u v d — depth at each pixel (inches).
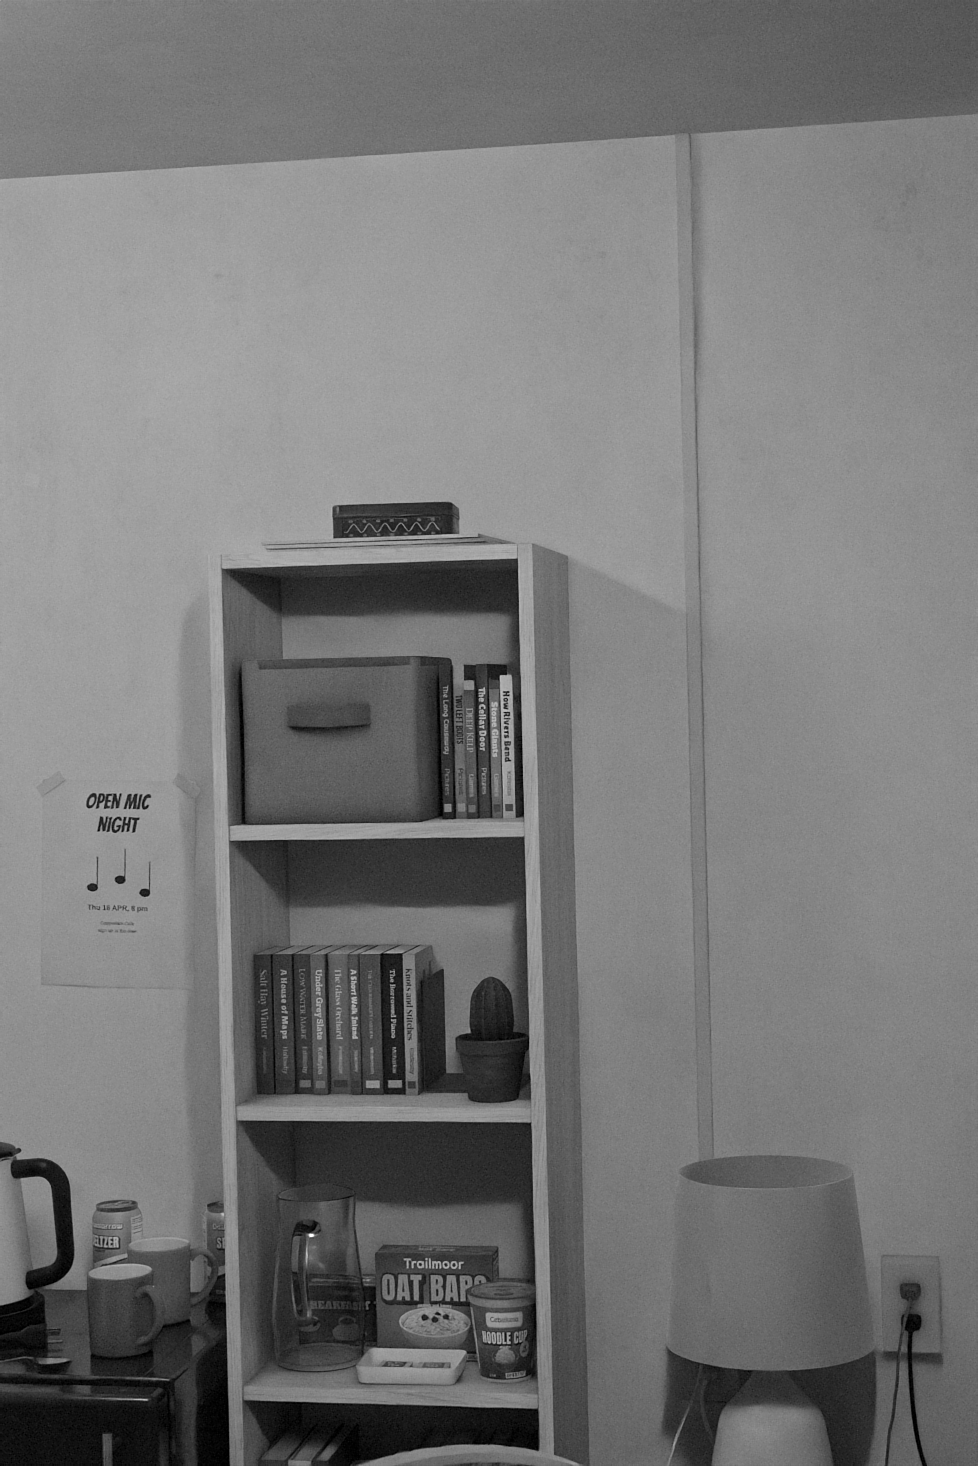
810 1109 123.38
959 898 121.84
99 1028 130.24
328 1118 116.37
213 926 128.98
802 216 122.68
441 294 126.13
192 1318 122.60
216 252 128.30
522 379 125.43
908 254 121.75
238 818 118.57
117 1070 130.09
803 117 120.71
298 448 127.67
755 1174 120.33
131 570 129.47
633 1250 125.17
